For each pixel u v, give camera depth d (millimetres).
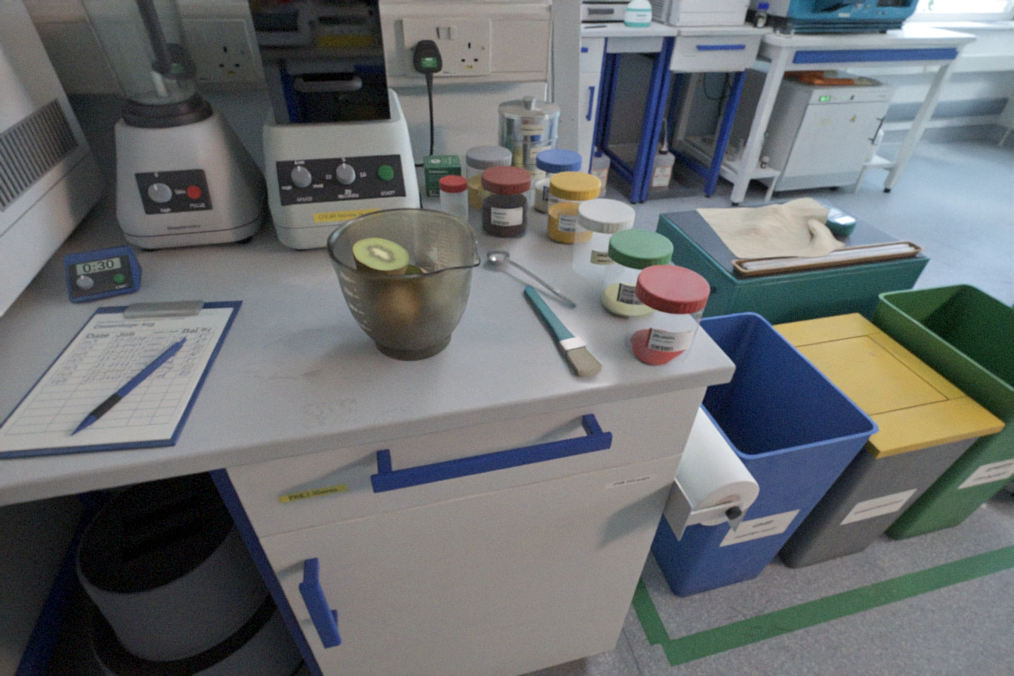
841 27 2670
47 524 1144
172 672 941
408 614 775
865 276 1450
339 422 487
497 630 882
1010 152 4030
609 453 655
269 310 623
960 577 1330
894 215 3058
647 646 1184
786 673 1148
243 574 982
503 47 911
